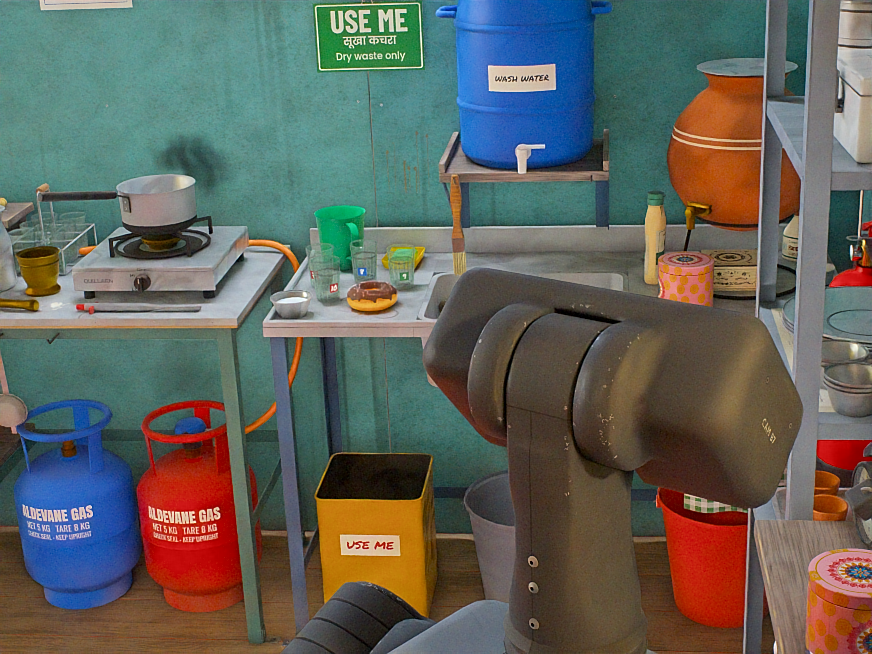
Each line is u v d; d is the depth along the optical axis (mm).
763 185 2255
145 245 3020
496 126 2796
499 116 2786
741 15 2984
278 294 2852
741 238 3107
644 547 3382
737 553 2942
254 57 3131
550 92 2761
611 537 722
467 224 3161
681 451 673
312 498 3497
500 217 3195
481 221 3203
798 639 1595
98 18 3139
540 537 698
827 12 1673
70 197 2803
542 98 2762
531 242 3163
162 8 3116
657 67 3040
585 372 660
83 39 3160
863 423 1851
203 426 3131
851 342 1990
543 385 672
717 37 3005
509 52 2734
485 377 689
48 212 3313
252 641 3056
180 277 2873
